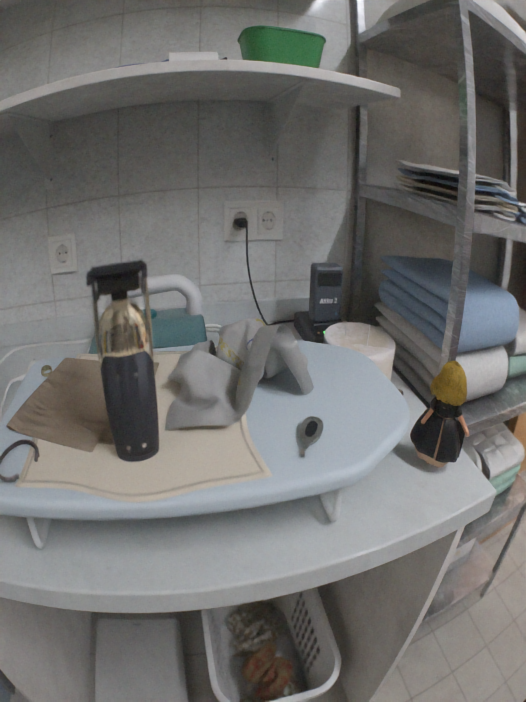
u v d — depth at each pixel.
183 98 0.732
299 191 0.901
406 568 0.660
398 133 0.903
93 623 1.111
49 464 0.359
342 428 0.437
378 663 0.736
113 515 0.329
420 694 0.852
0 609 0.515
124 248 0.855
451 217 0.564
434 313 0.733
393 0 0.759
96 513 0.325
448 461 0.474
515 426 1.125
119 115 0.748
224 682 0.895
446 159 0.955
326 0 0.736
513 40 0.425
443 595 1.061
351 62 0.815
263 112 0.819
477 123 0.931
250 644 1.094
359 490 0.479
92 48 0.670
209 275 0.923
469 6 0.396
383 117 0.881
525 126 0.964
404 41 0.678
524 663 0.764
